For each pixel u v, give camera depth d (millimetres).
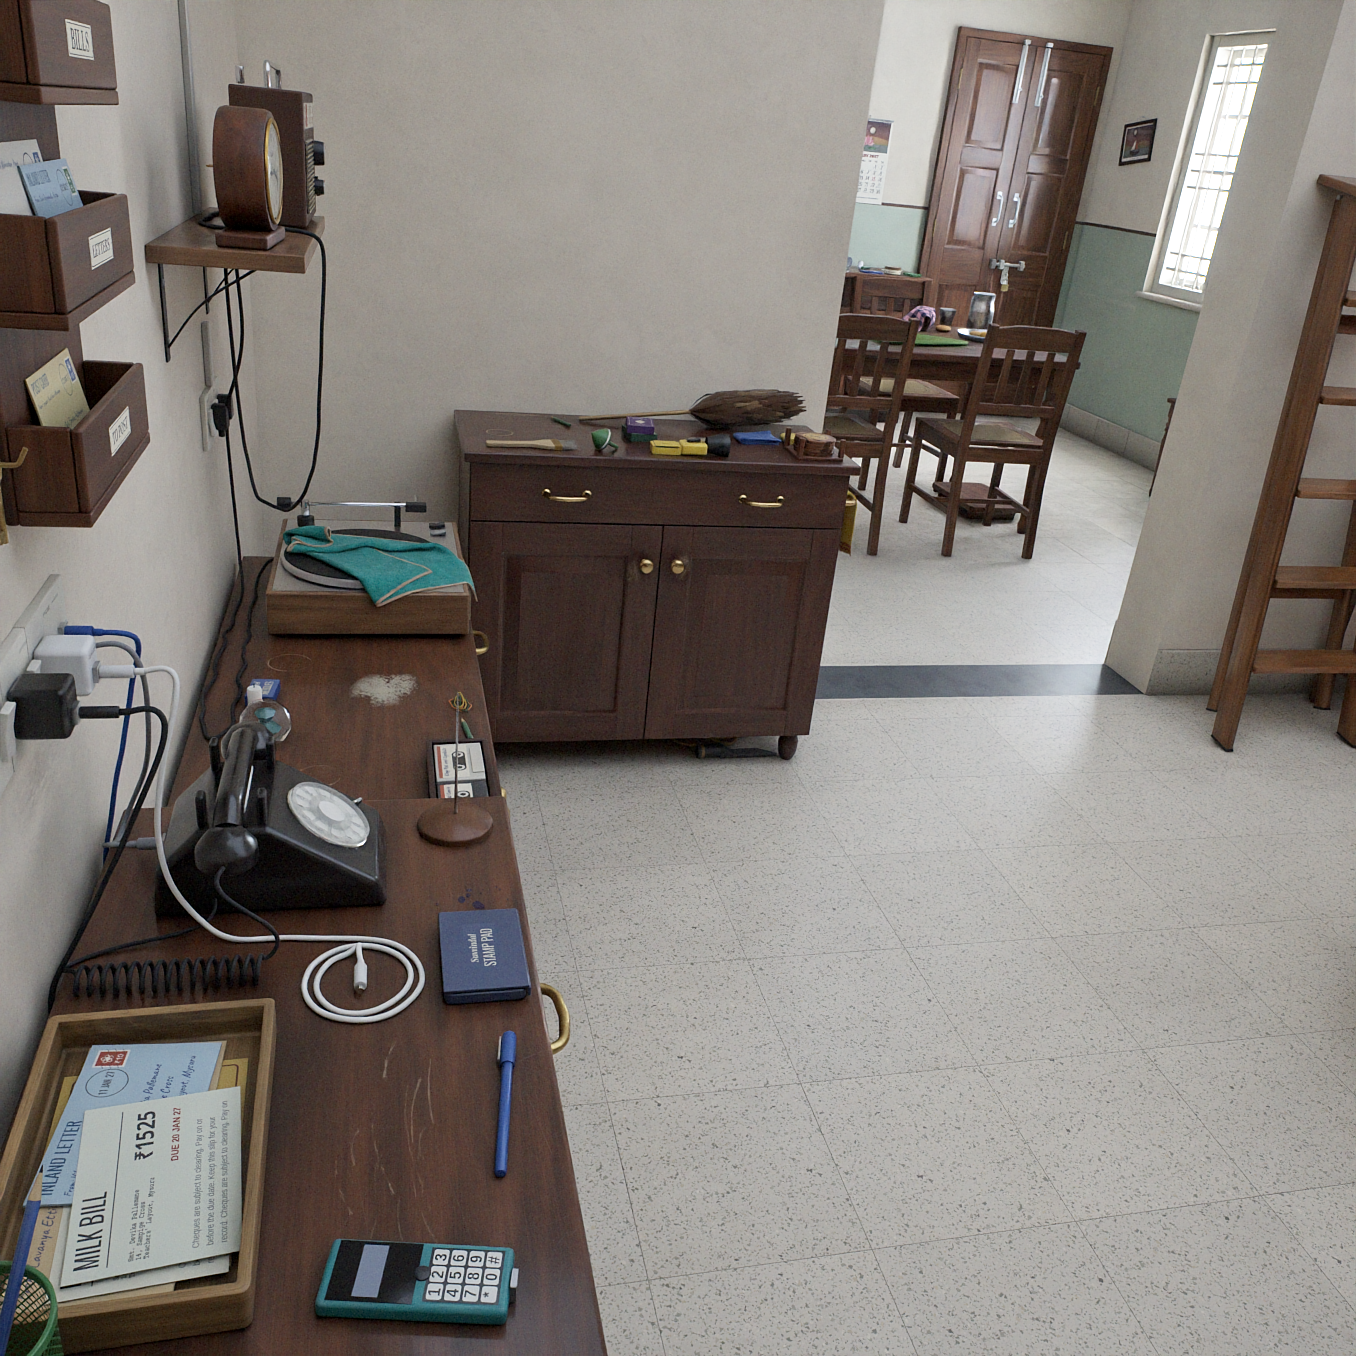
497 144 2621
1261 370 3302
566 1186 849
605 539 2659
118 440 1016
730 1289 1638
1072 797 3039
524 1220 819
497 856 1221
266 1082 865
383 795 1553
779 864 2623
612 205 2730
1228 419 3346
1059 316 7509
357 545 2066
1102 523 5512
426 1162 857
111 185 1280
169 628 1600
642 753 3032
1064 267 7337
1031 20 6700
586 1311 761
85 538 1154
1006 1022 2210
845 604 4183
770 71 2683
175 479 1658
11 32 777
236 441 2354
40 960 990
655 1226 1721
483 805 1308
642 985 2206
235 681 1812
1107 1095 2059
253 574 2221
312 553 2034
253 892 1085
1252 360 3282
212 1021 935
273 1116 881
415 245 2672
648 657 2811
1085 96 6914
